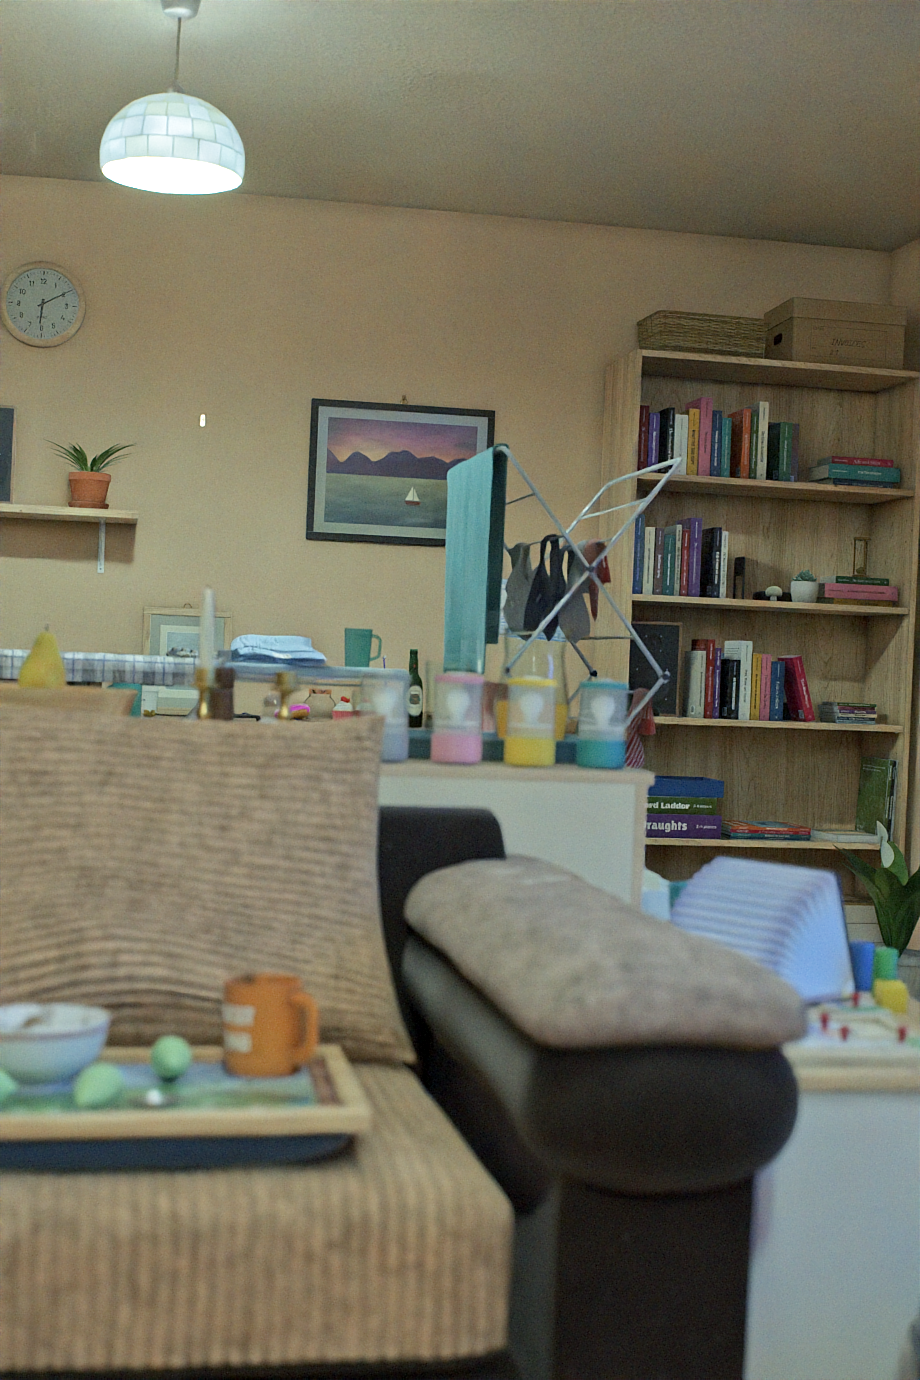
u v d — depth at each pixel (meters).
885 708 5.620
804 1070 1.979
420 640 5.566
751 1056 1.652
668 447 5.358
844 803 5.788
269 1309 1.602
